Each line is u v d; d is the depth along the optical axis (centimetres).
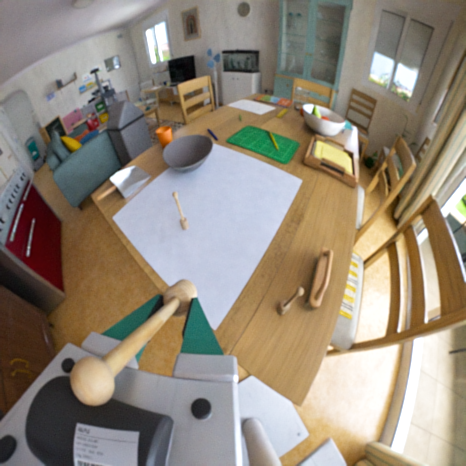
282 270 35.1
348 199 45.9
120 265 123.4
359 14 73.8
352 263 62.0
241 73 222.5
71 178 139.4
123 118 137.2
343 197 46.5
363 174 173.4
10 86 116.7
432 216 25.3
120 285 113.5
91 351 5.2
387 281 93.7
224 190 50.5
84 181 155.3
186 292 10.5
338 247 36.7
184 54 281.0
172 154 58.5
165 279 35.7
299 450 46.3
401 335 24.5
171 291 10.5
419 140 100.3
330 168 54.5
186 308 10.4
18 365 31.6
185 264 37.6
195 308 9.6
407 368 47.6
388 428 32.7
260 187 50.4
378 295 89.7
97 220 155.7
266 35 175.4
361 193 88.0
